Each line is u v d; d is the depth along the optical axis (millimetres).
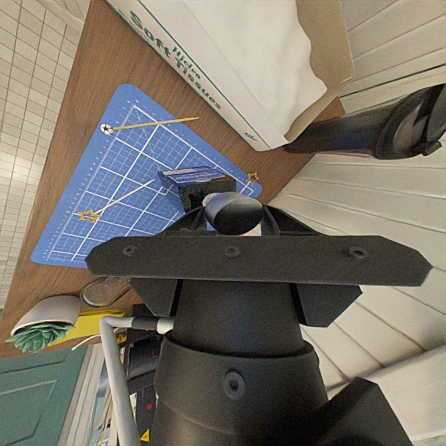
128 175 209
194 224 91
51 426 823
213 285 60
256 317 51
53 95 614
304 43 160
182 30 116
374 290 176
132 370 278
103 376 2859
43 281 273
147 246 57
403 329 150
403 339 148
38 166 731
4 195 757
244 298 55
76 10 452
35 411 846
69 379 1000
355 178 239
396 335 152
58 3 458
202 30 110
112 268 52
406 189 190
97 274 51
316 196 276
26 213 834
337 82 180
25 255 234
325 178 277
